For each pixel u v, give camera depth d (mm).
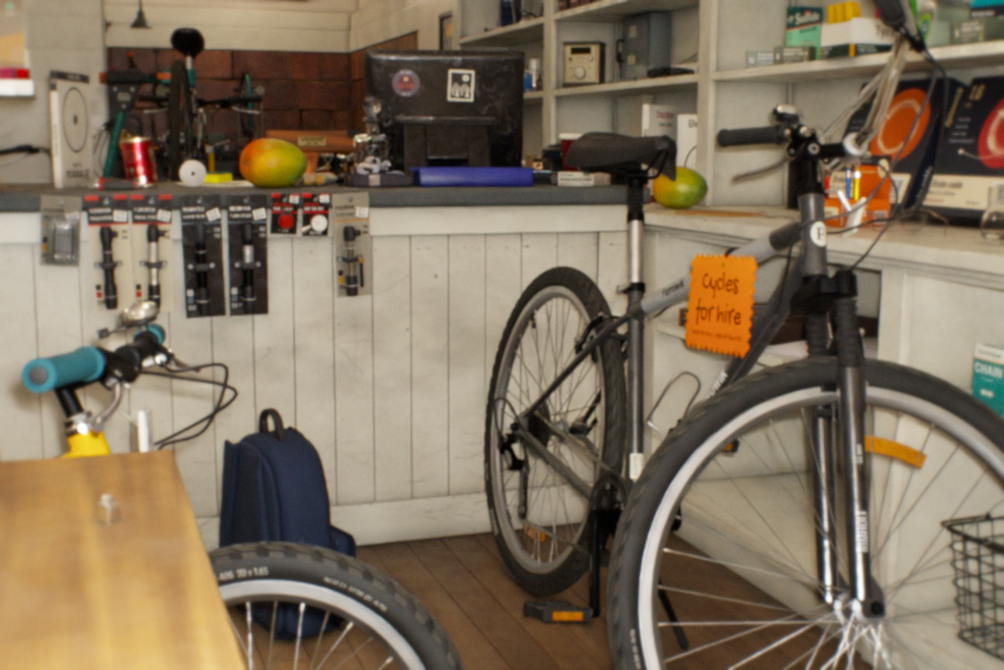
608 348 2442
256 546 1467
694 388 3230
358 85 8431
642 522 1698
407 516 3066
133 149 2886
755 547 2742
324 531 2440
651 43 4175
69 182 2943
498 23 5163
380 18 7804
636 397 2328
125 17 8132
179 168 4838
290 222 2803
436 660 1478
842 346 1735
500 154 3378
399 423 3037
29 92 2281
